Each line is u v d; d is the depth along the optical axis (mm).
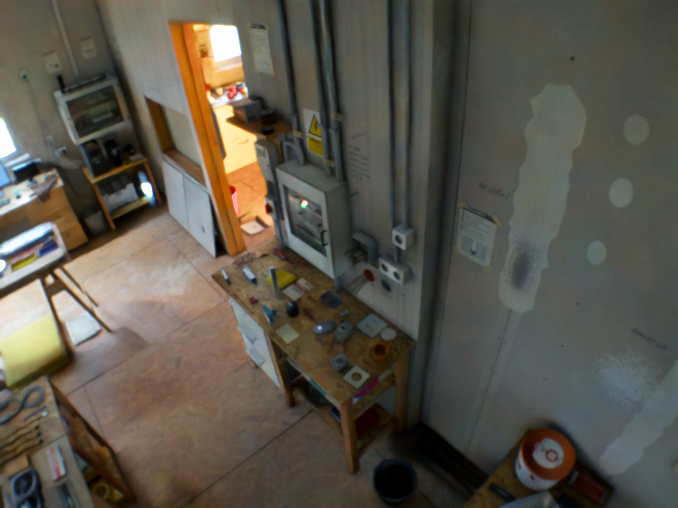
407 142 1295
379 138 1410
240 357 2891
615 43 793
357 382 1686
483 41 1047
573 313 1234
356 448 2026
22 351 2894
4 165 3773
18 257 2685
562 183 1071
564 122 985
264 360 2431
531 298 1344
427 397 2212
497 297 1469
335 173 1712
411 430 2374
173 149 4106
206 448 2363
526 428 1670
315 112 1614
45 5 3324
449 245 1541
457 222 1455
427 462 2211
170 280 3594
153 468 2266
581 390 1338
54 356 2847
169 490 2159
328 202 1656
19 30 3271
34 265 2514
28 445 1576
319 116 1563
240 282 2229
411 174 1375
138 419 2531
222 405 2594
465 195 1368
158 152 4169
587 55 857
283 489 2151
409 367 1999
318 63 1431
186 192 3843
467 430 2049
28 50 3415
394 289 1781
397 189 1465
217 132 3399
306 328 1945
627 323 1091
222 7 1944
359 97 1386
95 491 2036
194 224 3939
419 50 1106
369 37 1218
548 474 1348
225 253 3835
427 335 1886
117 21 3368
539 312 1344
